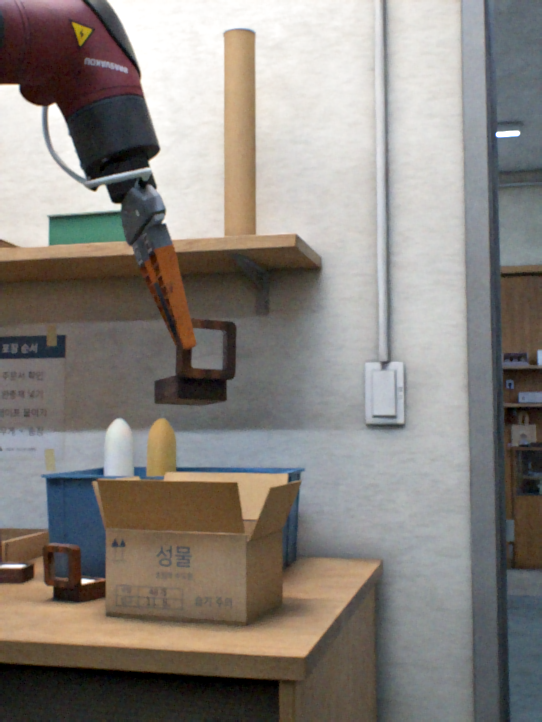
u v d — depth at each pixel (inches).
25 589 56.10
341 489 69.76
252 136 68.35
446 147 69.64
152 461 66.53
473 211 68.30
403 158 70.35
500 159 227.55
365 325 70.17
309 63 72.60
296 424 70.90
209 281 73.33
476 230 68.15
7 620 47.32
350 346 70.33
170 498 46.67
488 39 69.40
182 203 74.31
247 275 72.62
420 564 68.02
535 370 340.14
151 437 66.79
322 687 46.74
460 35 69.96
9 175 78.13
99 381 74.95
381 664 68.20
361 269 70.53
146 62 75.88
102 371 74.95
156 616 47.41
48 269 70.81
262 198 72.76
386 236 69.69
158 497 46.87
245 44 68.43
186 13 75.34
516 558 274.61
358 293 70.46
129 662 41.68
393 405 68.56
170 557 47.33
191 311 73.51
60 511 60.17
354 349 70.24
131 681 54.78
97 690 53.87
